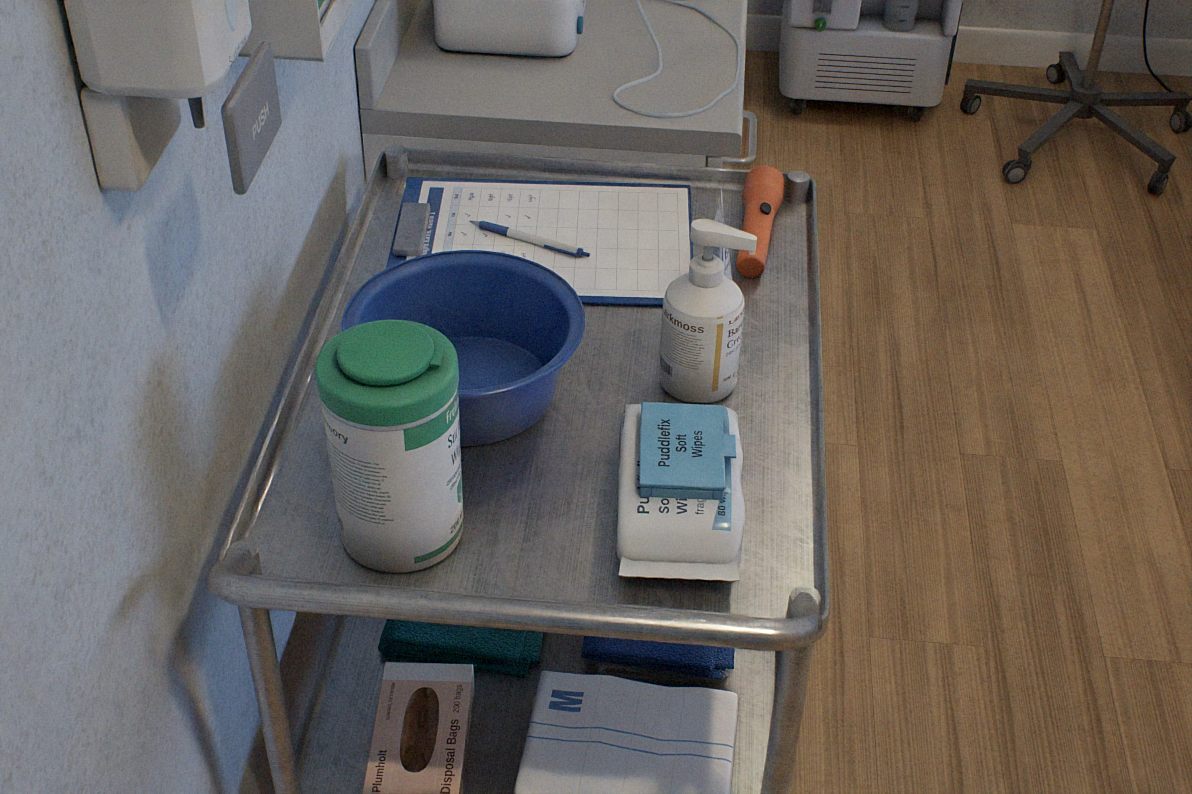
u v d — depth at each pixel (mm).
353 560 1245
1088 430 2732
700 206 1668
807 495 1314
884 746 2184
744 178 1692
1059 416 2760
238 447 1397
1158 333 2960
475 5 1832
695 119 1766
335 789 1493
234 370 1367
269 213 1441
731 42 1919
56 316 977
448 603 1109
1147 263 3146
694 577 1210
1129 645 2340
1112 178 3404
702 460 1243
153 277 1146
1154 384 2837
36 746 996
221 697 1401
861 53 3421
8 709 949
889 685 2271
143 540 1166
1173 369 2873
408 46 1895
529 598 1186
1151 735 2208
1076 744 2193
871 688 2266
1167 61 3768
